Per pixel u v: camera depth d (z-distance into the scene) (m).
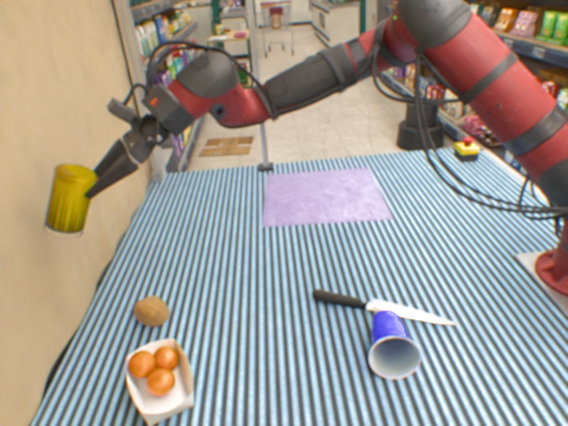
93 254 1.163
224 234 1.336
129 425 0.784
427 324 0.946
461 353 0.871
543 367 0.828
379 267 1.135
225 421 0.777
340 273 1.125
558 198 0.764
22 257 0.841
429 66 0.761
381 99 5.712
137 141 0.803
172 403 0.817
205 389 0.840
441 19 0.728
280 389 0.827
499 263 1.113
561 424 0.726
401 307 0.989
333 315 0.992
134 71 1.565
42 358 0.885
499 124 0.746
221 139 4.761
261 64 8.480
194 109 0.825
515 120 0.727
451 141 4.241
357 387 0.819
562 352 0.855
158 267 1.208
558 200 0.768
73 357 0.937
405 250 1.193
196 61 0.818
